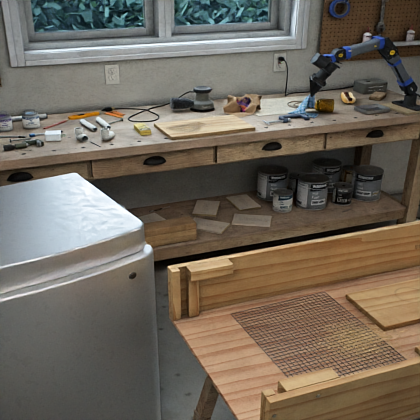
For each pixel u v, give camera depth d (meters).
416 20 3.686
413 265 2.065
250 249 3.575
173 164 2.901
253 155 3.038
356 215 3.486
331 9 3.412
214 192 3.786
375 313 1.788
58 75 3.108
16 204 1.984
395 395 1.373
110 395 2.006
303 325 1.759
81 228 1.831
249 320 1.779
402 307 1.818
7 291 1.662
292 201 3.653
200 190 3.742
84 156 2.662
